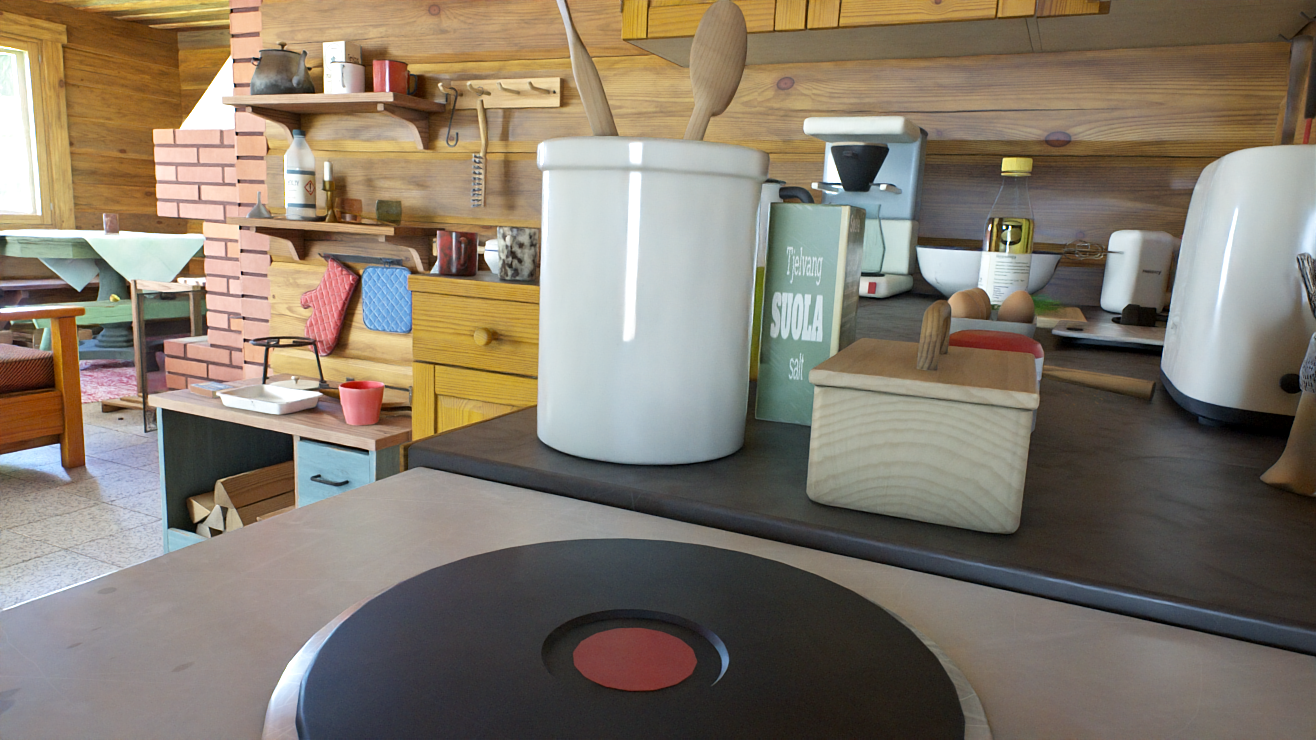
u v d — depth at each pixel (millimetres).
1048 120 1708
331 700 219
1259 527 391
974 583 338
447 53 2321
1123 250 1509
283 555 328
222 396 2244
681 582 300
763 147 1976
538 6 2179
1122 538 368
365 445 2014
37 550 2539
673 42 1751
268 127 2650
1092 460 496
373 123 2466
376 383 2187
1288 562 349
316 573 313
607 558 318
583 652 252
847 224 521
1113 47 1626
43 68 5658
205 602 287
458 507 390
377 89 2195
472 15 2270
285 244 2684
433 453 453
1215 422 608
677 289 426
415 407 1736
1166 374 722
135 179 6277
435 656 243
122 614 277
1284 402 571
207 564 317
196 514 2433
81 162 5932
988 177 1771
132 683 238
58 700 229
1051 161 1720
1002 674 264
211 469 2511
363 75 2281
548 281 454
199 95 6425
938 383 362
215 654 255
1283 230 563
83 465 3342
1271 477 464
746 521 378
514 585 292
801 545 368
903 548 349
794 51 1785
